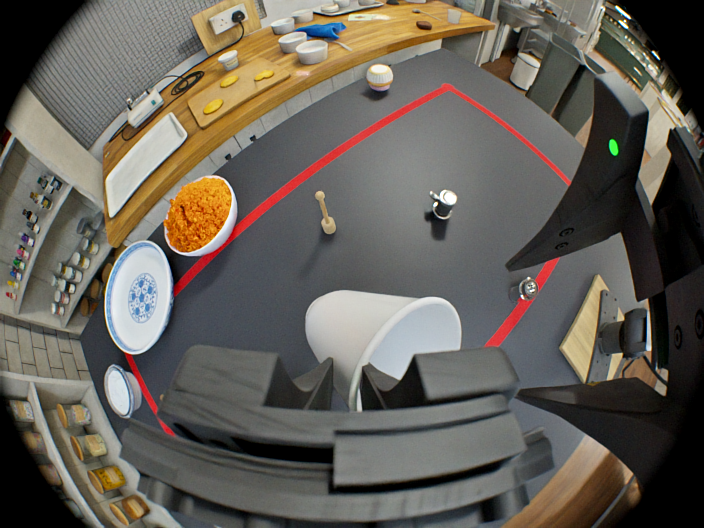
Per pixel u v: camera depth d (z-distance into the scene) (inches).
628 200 2.25
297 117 20.67
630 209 2.47
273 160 19.25
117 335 14.27
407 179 17.86
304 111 20.87
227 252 17.11
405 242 16.46
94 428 18.70
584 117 41.65
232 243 17.29
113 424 13.05
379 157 18.60
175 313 16.01
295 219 17.46
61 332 25.92
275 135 20.15
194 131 20.13
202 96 21.51
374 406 3.25
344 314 6.62
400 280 15.76
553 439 11.31
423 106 20.28
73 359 26.06
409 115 19.93
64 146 14.68
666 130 37.43
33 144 7.69
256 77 20.97
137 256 16.68
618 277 14.22
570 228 3.19
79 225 25.73
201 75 24.40
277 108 22.70
